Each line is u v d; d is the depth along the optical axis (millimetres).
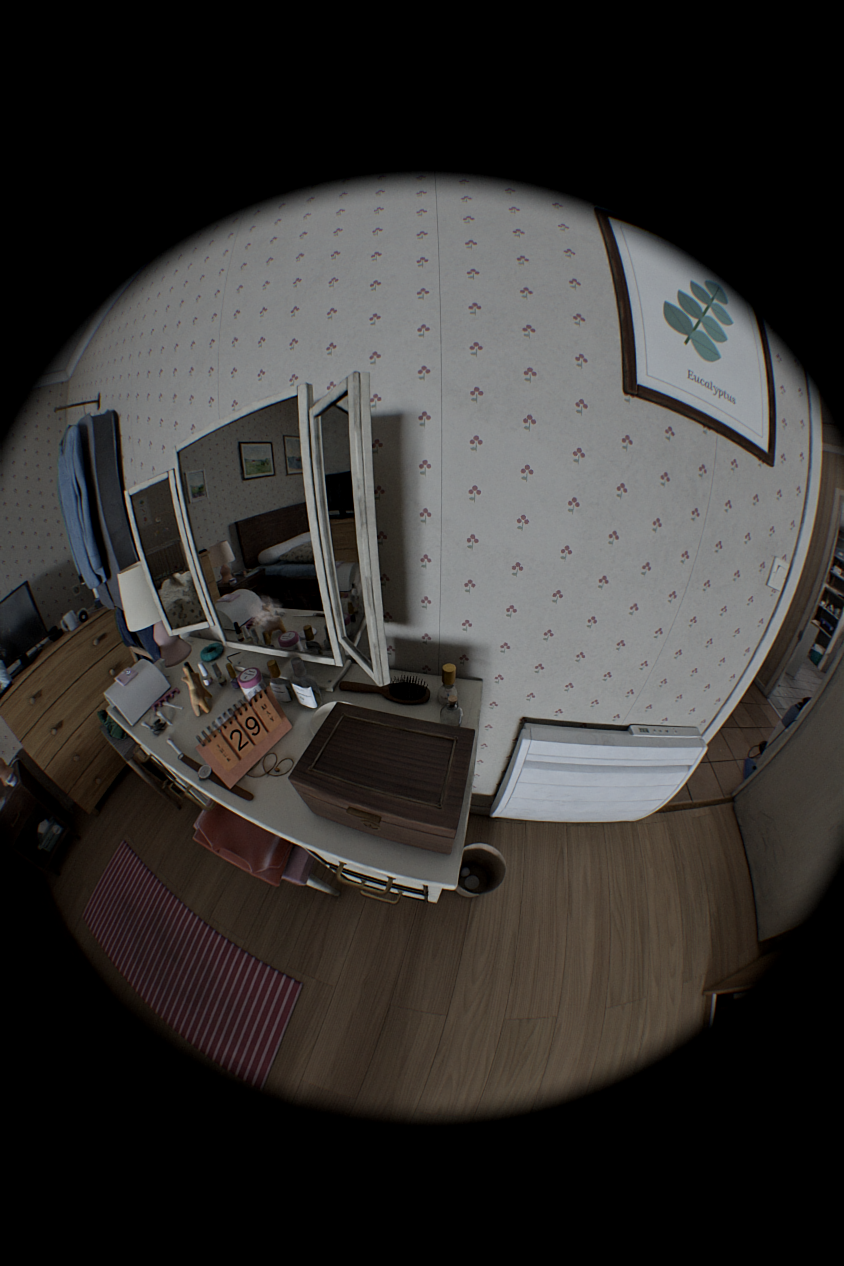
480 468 403
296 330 275
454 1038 295
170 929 426
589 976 409
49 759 440
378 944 606
